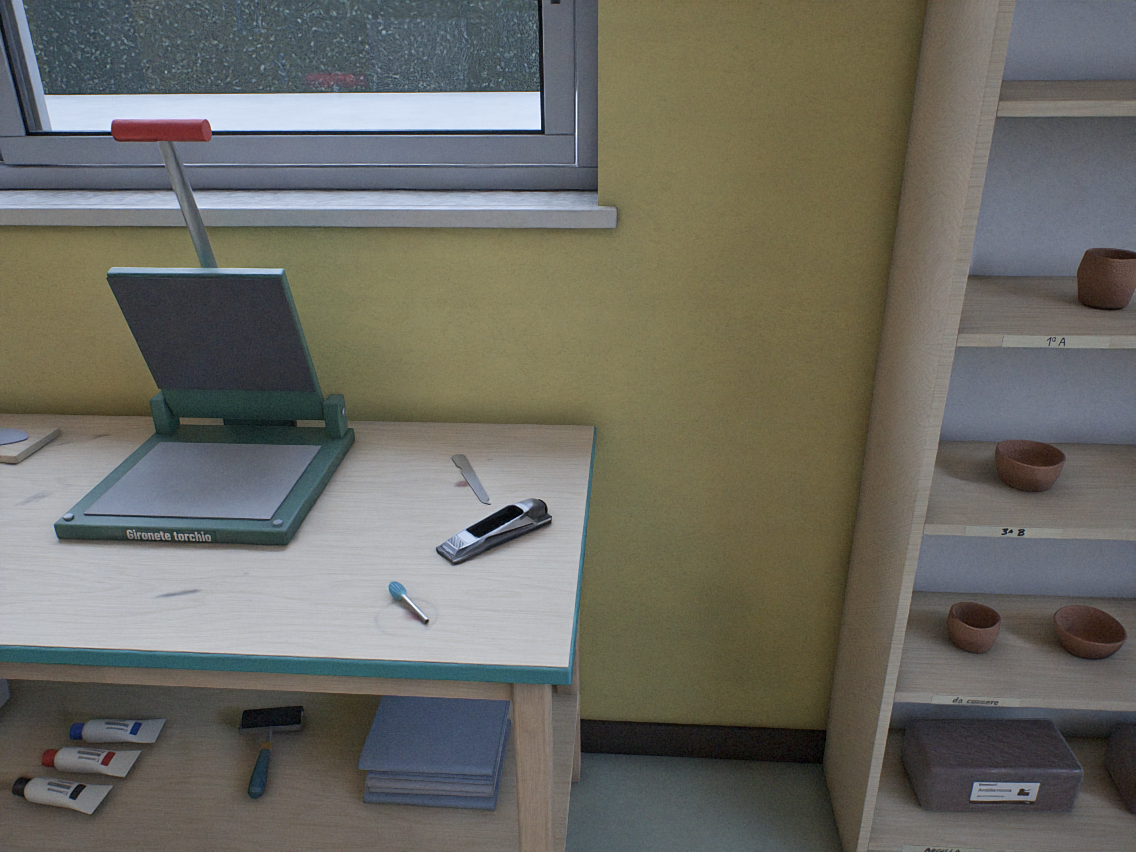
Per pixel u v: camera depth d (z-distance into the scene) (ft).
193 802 4.872
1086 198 4.412
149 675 3.570
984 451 4.859
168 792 4.935
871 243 4.607
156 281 4.192
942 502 4.381
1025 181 4.400
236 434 4.832
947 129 3.822
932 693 4.609
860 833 5.024
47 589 3.712
